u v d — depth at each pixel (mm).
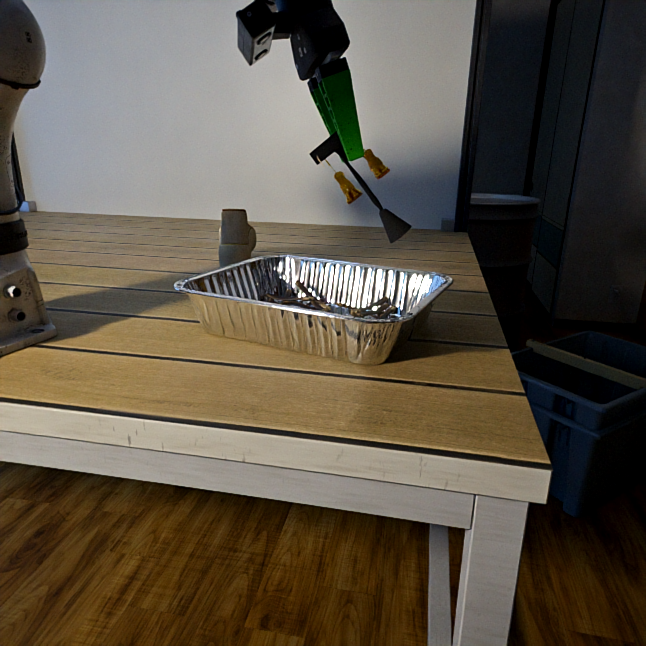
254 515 1620
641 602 1340
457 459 410
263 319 615
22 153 1832
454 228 1572
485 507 428
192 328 694
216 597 1326
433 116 1525
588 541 1541
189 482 484
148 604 1305
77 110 1743
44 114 1771
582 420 1545
